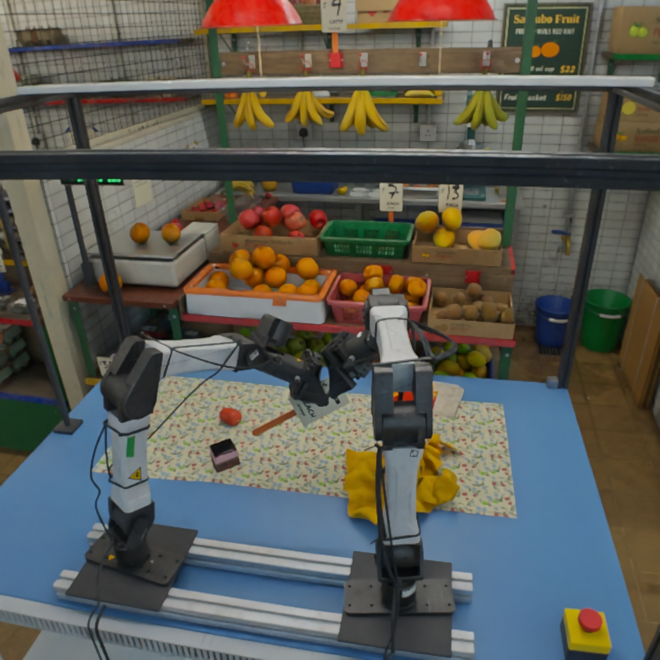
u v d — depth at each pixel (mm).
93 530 1218
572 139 2967
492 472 1390
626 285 3268
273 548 1208
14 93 1765
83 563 1181
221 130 2166
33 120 3563
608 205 3083
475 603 1076
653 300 2643
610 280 3275
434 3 1419
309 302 1873
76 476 1417
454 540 1212
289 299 1884
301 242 2089
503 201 2910
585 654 952
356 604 1021
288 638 1022
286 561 1129
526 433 1517
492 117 1858
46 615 1076
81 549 1214
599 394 2861
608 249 3195
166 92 1485
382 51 1916
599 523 1236
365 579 1079
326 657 994
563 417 1572
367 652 997
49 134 3608
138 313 2594
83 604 1094
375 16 2635
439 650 949
